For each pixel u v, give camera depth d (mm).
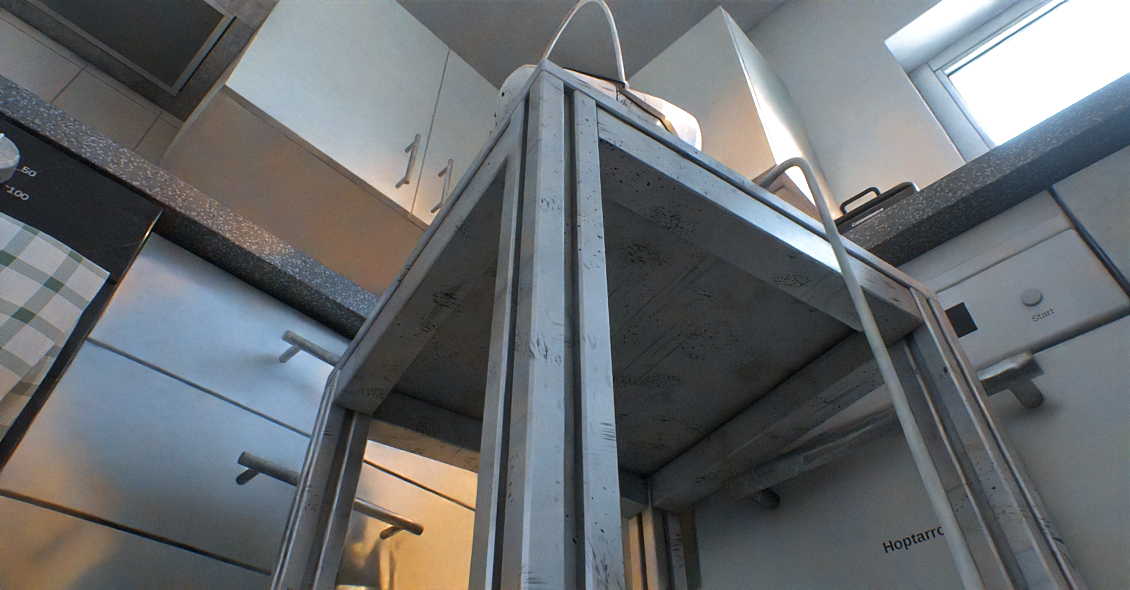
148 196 695
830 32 2055
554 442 258
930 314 562
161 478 612
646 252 545
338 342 831
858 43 1941
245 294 768
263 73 1346
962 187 718
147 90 1515
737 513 734
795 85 2042
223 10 1395
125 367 635
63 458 566
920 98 1676
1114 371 561
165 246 724
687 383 665
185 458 635
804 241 510
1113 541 508
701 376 658
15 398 496
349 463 592
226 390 696
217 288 745
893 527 617
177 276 718
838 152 1778
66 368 600
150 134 1487
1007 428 593
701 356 636
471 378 654
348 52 1592
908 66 1926
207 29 1424
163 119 1533
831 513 663
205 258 756
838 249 422
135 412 623
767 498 695
